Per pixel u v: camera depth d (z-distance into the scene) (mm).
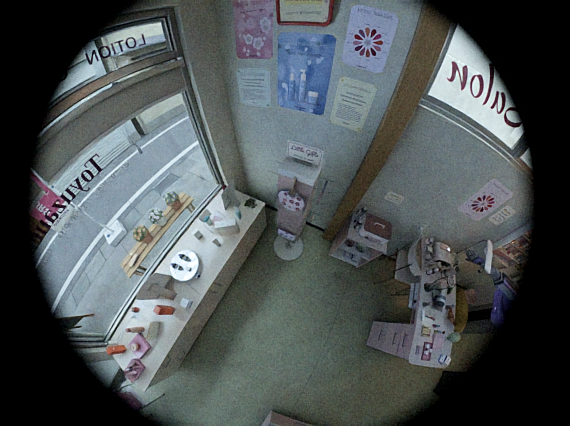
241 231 1440
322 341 1328
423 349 686
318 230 2121
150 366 682
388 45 480
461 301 842
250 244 1753
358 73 664
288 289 1670
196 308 1029
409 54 430
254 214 1552
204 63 799
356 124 903
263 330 1398
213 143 1273
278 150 1404
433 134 675
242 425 745
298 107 998
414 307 955
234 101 1171
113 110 494
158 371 716
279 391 1011
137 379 583
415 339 750
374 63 583
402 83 527
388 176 1060
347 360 1186
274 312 1516
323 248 1970
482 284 1184
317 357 1228
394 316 1422
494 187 582
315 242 2018
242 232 1434
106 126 496
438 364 585
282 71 835
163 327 892
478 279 1180
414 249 1158
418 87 498
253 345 1298
